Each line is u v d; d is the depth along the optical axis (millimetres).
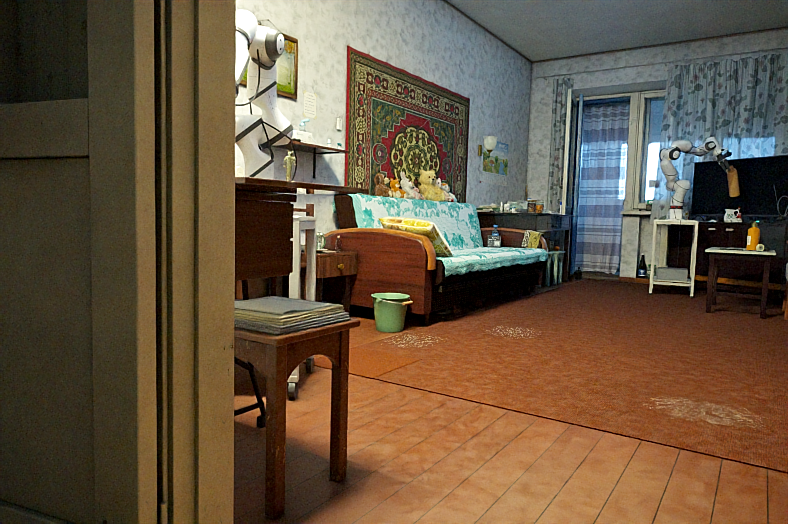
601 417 1943
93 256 887
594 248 7017
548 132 6978
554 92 6728
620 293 5391
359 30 4120
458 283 3648
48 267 945
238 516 1255
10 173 966
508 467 1541
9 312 990
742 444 1736
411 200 4464
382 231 3552
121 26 835
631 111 6539
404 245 3448
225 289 990
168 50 889
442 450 1642
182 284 929
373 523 1241
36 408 979
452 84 5359
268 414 1236
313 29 3713
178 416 940
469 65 5628
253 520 1240
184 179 919
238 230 1509
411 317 3815
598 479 1484
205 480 981
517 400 2102
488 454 1623
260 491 1370
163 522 925
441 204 4858
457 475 1485
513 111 6659
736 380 2456
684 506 1354
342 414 1422
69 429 951
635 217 6462
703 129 5909
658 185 6214
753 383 2416
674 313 4265
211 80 936
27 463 997
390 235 3503
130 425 880
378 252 3562
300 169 3700
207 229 949
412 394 2154
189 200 930
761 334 3525
